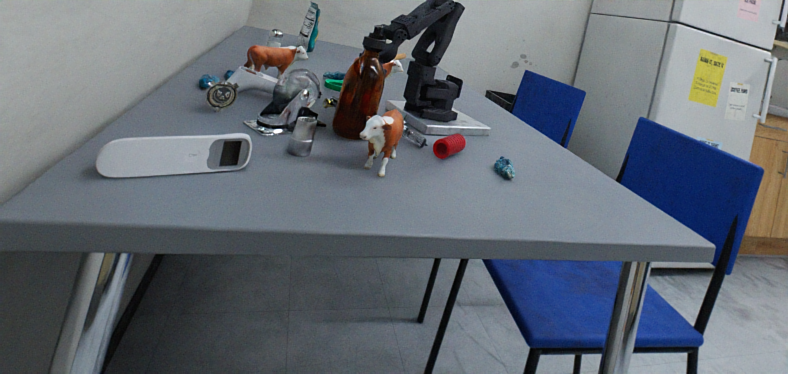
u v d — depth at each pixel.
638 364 1.421
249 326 1.191
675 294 1.927
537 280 0.929
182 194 0.416
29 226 0.329
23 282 0.465
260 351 1.122
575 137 2.494
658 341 0.838
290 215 0.426
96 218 0.351
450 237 0.462
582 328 0.806
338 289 1.425
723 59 2.154
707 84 2.119
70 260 0.585
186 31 0.886
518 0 2.500
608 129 2.271
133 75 0.636
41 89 0.396
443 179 0.616
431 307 1.449
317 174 0.532
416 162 0.658
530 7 2.532
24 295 0.475
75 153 0.442
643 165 1.211
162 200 0.398
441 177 0.622
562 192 0.685
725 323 1.793
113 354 1.013
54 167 0.408
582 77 2.571
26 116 0.383
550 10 2.585
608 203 0.686
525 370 0.766
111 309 0.399
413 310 1.413
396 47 0.790
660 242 0.583
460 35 2.373
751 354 1.626
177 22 0.798
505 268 0.945
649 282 1.977
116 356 1.014
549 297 0.878
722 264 0.909
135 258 0.989
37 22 0.361
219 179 0.461
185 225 0.370
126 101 0.636
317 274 1.473
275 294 1.334
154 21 0.665
